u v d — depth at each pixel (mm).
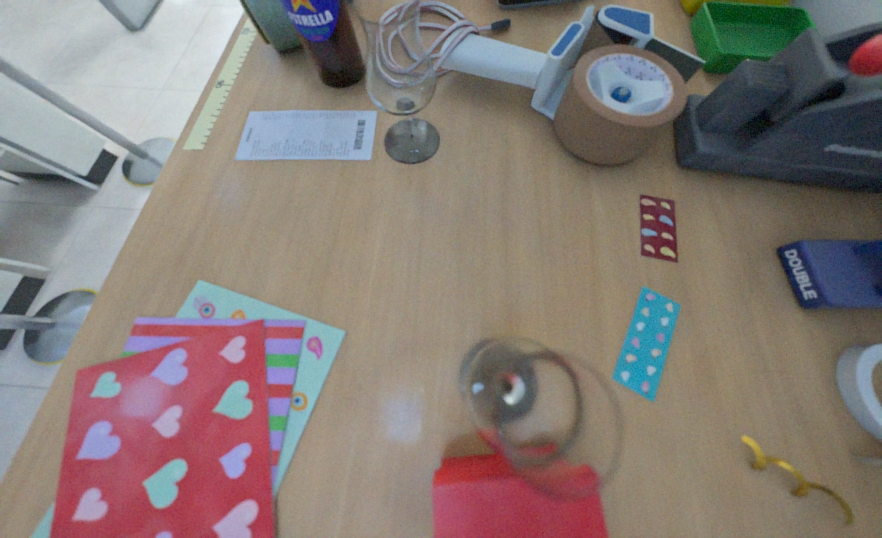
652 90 250
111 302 233
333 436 200
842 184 260
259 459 192
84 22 1742
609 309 232
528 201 267
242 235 255
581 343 222
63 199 1298
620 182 275
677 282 240
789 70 216
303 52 340
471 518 144
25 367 1045
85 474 189
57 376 213
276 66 331
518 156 286
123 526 179
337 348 219
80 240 1226
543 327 226
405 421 203
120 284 238
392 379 213
